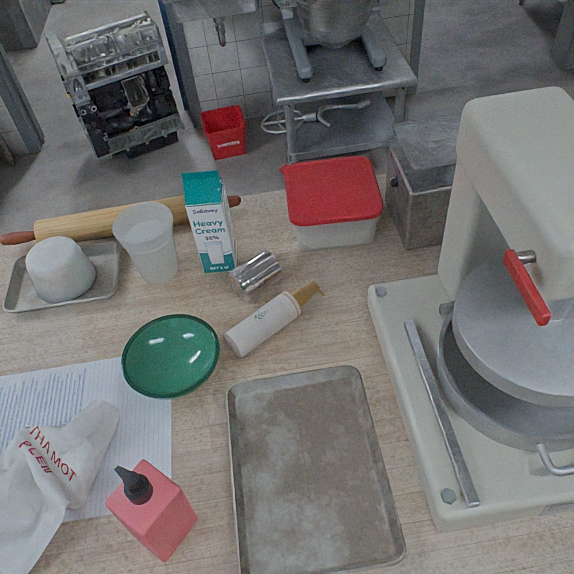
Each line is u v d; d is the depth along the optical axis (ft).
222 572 2.652
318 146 8.593
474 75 10.725
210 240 3.699
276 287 3.792
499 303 2.638
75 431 2.970
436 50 11.479
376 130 8.727
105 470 3.041
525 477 2.618
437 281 3.443
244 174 9.370
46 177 9.830
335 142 8.620
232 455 2.952
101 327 3.703
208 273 3.935
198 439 3.112
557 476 2.608
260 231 4.168
